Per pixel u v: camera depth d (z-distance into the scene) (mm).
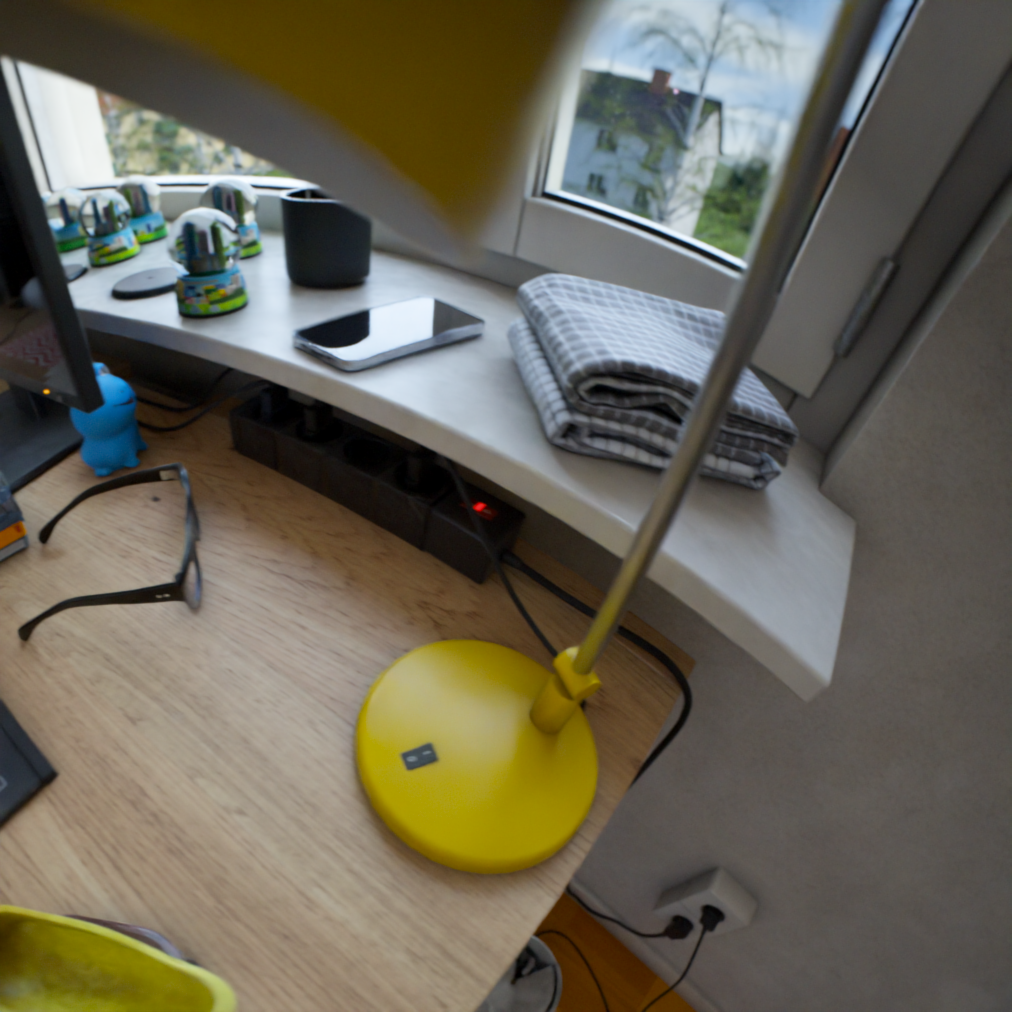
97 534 443
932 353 141
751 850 559
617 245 284
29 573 432
